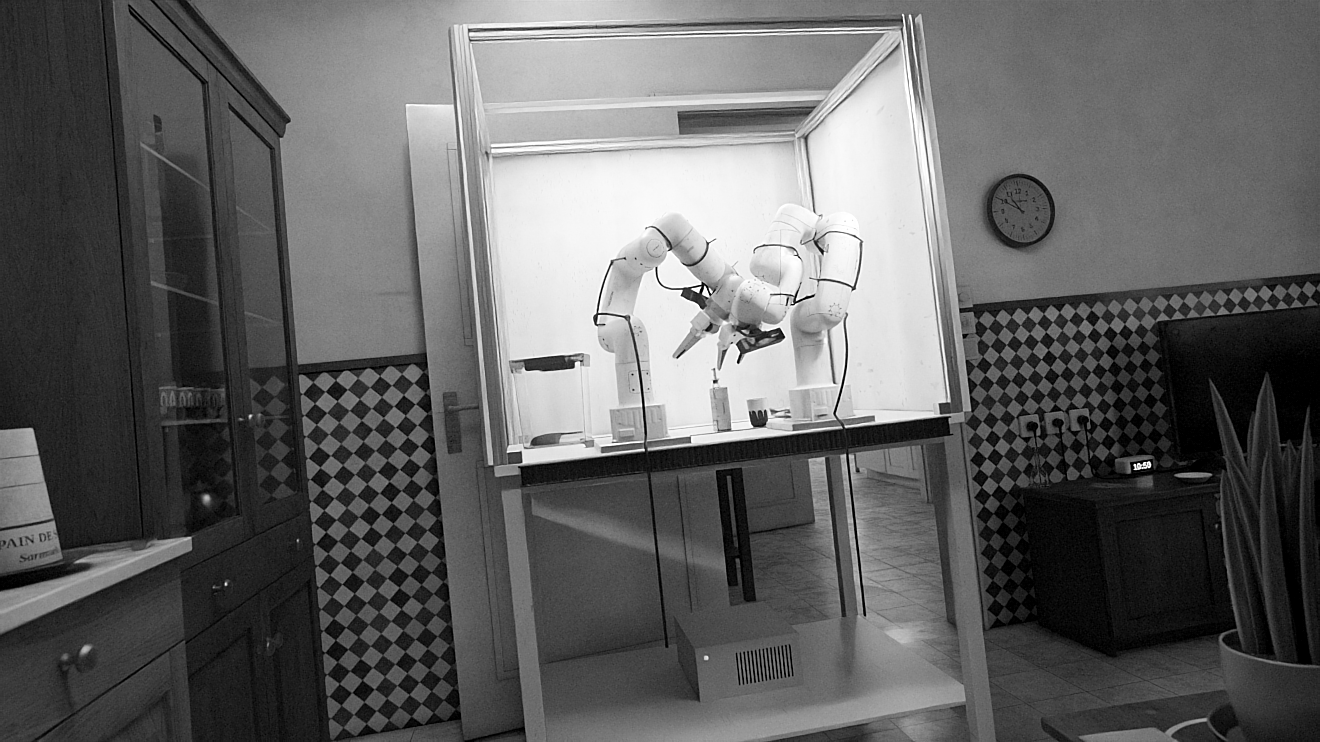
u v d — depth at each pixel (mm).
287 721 1855
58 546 1037
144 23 1467
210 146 1733
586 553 2476
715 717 1800
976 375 2898
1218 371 2777
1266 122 3195
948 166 2933
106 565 1053
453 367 2392
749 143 2558
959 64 2968
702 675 1898
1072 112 3041
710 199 2527
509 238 2412
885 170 2013
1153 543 2504
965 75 2970
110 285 1319
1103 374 2992
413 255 2573
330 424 2495
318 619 2178
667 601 2547
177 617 1225
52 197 1312
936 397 1895
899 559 4001
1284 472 1033
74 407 1298
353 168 2557
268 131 2154
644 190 2487
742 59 2816
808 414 1732
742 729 1723
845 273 1695
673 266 2488
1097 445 2968
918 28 1801
